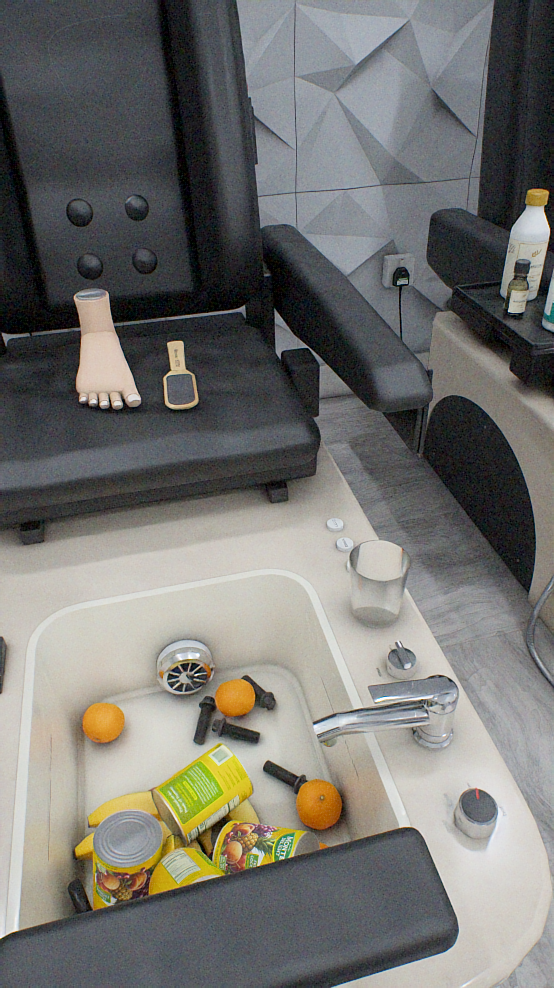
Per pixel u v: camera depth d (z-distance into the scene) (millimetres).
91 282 1234
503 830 674
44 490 939
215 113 1074
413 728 764
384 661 848
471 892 629
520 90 1334
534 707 1275
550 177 1286
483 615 1466
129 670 1013
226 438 986
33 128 1117
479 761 735
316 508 1103
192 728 985
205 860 708
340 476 1175
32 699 815
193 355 1180
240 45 1094
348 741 824
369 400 907
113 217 1195
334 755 887
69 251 1203
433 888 474
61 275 1217
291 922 458
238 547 1030
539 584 1433
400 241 2012
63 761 876
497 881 636
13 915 622
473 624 1445
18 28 1060
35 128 1117
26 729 781
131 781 921
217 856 754
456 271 1440
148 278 1253
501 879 637
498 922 608
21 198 1167
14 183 1158
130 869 710
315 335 1118
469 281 1393
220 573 984
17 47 1072
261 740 967
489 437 1551
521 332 1014
